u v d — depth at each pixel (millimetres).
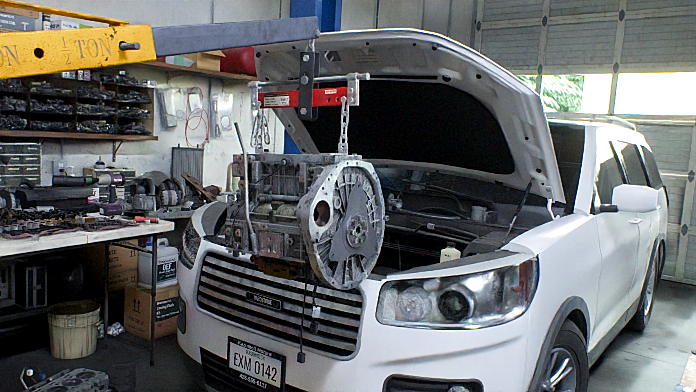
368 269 1866
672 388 3643
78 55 1176
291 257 1760
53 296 3808
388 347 2032
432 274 2055
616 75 6868
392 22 7885
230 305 2525
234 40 1531
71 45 1162
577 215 2895
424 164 3076
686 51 6444
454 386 2068
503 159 2738
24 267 3585
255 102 1975
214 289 2556
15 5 1089
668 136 6594
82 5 4496
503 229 2790
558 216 2903
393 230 3117
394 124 2900
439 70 2415
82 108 4375
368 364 2057
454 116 2657
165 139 5227
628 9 6778
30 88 4105
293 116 3256
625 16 6777
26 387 2883
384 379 2056
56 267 3782
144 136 4773
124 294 4100
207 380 2623
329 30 4756
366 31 2311
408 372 2039
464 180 4944
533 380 2189
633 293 4079
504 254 2185
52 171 4439
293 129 3398
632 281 3910
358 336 2068
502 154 2713
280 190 1857
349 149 3303
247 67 5290
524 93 2329
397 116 2835
